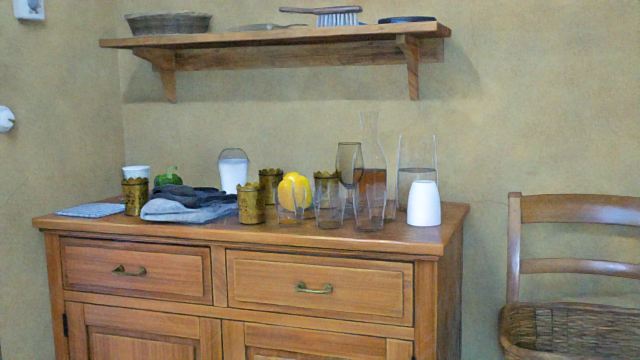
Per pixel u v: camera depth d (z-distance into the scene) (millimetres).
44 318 1861
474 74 1763
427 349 1417
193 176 2117
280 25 1783
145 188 1716
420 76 1814
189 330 1627
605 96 1661
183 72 2069
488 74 1751
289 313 1523
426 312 1405
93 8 2018
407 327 1428
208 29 2015
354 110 1895
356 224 1553
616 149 1671
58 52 1880
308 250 1467
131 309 1679
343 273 1452
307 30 1645
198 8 2016
